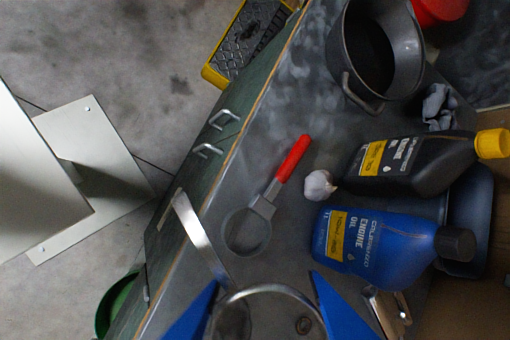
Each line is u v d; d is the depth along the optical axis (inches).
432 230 12.37
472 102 30.36
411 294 23.43
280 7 54.80
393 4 20.56
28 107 41.57
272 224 18.19
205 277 16.26
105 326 39.78
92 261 44.28
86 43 45.03
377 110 18.77
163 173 49.28
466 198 20.21
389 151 17.63
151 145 48.62
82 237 43.42
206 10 53.63
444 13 27.38
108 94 46.11
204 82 52.95
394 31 21.75
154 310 15.06
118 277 45.72
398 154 16.80
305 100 19.63
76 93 44.21
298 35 19.61
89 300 43.90
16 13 41.35
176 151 50.35
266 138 18.24
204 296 6.44
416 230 12.71
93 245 44.42
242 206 17.08
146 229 43.10
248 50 51.54
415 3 27.13
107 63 46.20
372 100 22.35
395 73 22.33
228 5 55.56
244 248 17.33
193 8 52.58
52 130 42.31
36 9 42.40
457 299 22.23
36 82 42.09
